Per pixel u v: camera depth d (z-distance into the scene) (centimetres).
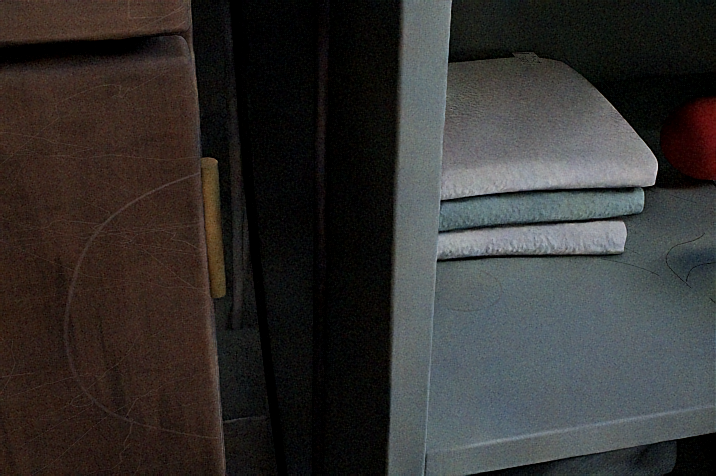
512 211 56.8
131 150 26.1
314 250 41.5
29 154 25.5
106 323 28.5
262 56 65.8
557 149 57.5
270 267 74.2
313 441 47.5
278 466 64.4
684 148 63.2
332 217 49.9
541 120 60.6
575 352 51.5
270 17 60.8
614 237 57.9
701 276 57.2
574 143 58.1
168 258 27.9
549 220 57.4
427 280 40.5
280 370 75.7
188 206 27.3
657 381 49.7
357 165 43.4
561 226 58.1
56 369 28.9
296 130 56.8
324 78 37.2
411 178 37.9
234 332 87.4
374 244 42.1
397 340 41.7
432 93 36.4
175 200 27.1
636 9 76.6
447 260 58.4
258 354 89.1
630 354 51.4
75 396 29.5
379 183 40.1
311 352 61.0
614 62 78.5
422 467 45.7
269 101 65.2
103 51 25.6
